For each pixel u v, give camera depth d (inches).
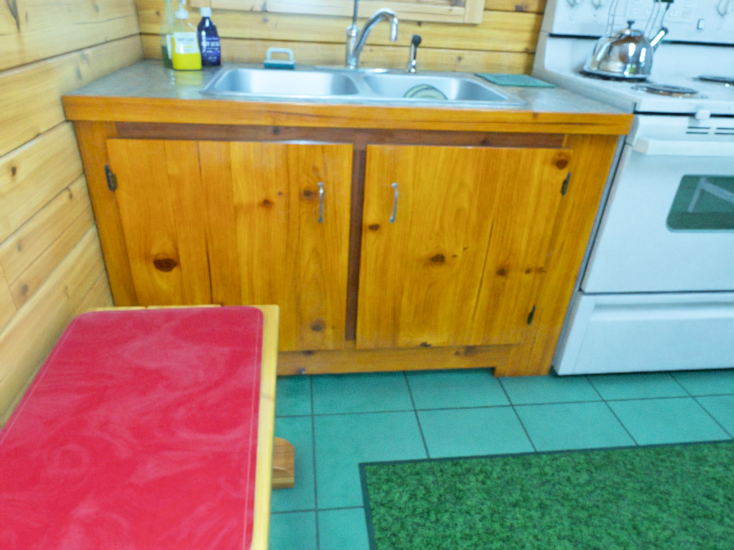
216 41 61.65
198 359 38.32
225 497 28.10
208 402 34.43
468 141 49.92
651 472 53.70
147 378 36.18
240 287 53.95
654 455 55.79
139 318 42.54
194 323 42.37
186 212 49.10
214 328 41.91
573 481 52.12
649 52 60.68
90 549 25.12
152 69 57.66
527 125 48.51
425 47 69.85
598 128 49.56
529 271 57.56
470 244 54.84
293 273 53.90
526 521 47.78
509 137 50.24
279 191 49.22
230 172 47.70
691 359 67.46
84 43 47.38
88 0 48.42
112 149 45.35
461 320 59.83
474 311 59.41
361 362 62.15
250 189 48.76
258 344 40.35
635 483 52.33
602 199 55.62
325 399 60.95
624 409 62.31
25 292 36.65
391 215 51.96
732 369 70.62
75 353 38.14
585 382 66.40
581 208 55.26
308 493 49.39
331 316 57.25
